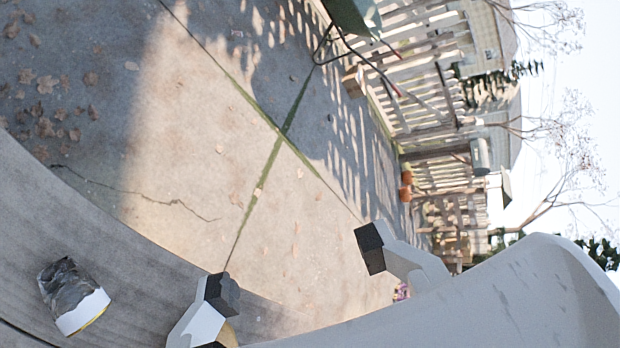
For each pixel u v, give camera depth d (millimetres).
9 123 536
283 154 1646
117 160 869
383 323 66
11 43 517
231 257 1233
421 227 4151
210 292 109
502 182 3037
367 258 103
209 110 1250
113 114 869
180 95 1126
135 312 211
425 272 82
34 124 614
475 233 4767
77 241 182
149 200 957
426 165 3644
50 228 163
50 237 162
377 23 1964
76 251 179
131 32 934
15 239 134
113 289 199
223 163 1281
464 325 55
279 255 1494
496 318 52
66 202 179
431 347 55
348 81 2404
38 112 625
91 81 789
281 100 1701
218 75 1315
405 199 3261
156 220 968
